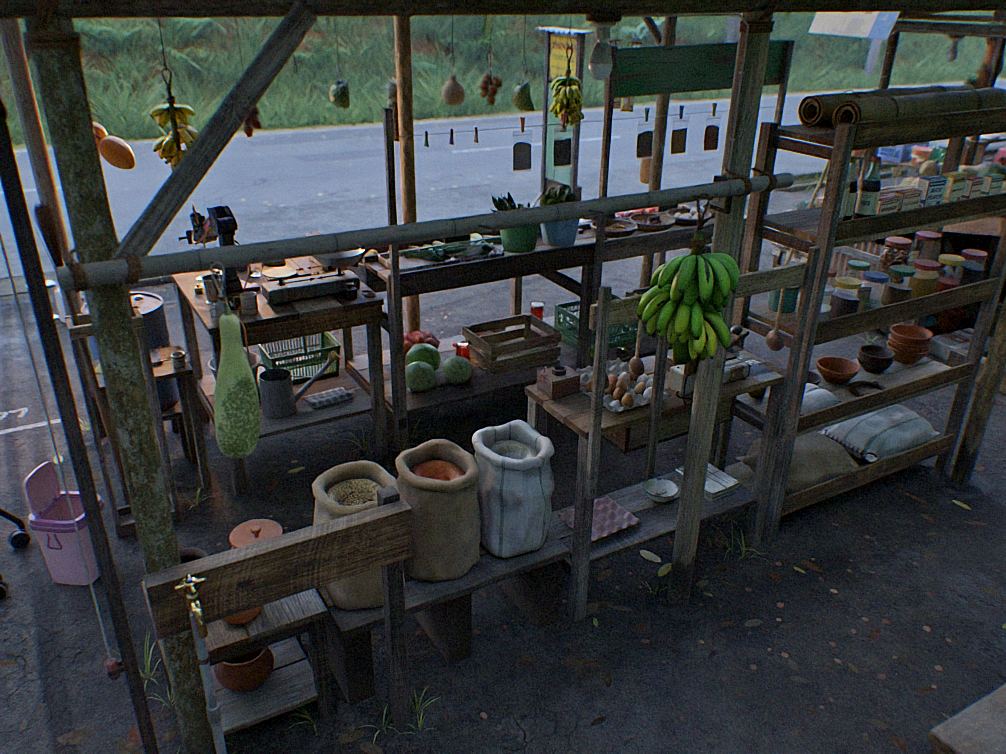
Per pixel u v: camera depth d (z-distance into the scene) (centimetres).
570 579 304.9
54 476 321.5
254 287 380.9
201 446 374.3
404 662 253.4
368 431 433.9
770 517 349.4
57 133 154.6
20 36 342.9
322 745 257.5
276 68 166.6
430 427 438.7
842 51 1943.8
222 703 259.0
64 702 271.1
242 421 178.8
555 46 699.1
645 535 316.7
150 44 1282.0
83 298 558.4
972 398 479.3
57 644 294.2
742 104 235.8
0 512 335.4
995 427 448.5
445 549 266.8
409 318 487.7
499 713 269.7
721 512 331.7
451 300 609.8
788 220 323.4
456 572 273.1
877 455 379.4
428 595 269.3
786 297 335.8
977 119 311.1
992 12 2324.2
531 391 299.3
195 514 365.5
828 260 300.0
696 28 1785.8
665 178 958.4
